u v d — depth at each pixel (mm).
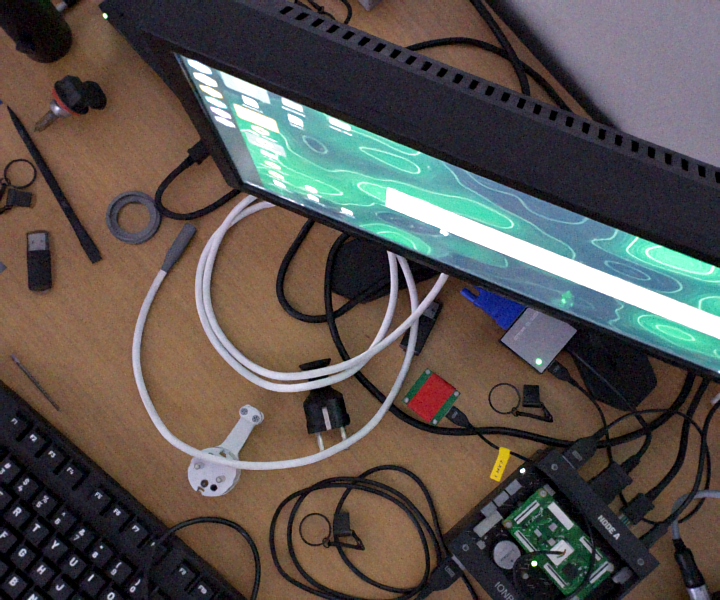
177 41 398
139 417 732
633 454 678
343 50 398
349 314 741
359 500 722
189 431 730
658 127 717
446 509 720
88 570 699
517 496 680
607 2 654
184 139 761
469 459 725
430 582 664
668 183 389
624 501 718
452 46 770
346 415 702
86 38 773
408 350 725
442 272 640
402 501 721
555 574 655
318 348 738
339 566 715
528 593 665
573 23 713
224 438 729
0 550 703
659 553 715
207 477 699
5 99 767
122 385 735
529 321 713
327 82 396
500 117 394
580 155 391
